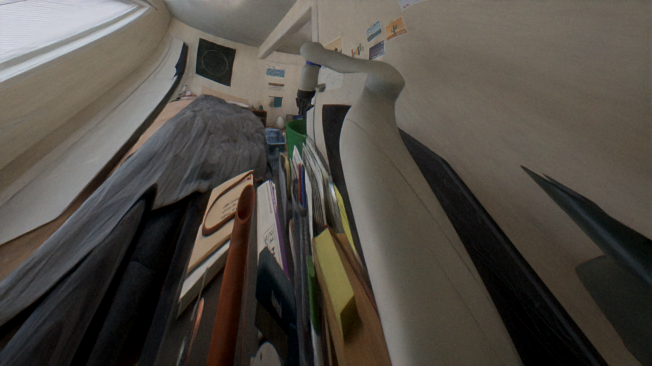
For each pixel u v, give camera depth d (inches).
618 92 13.88
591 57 14.25
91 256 23.81
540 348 12.57
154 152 49.03
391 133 9.42
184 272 23.89
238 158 49.25
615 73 13.97
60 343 21.69
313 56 19.68
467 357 6.53
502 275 12.78
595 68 14.16
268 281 20.83
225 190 27.12
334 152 21.76
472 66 15.99
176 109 90.16
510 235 16.00
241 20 120.32
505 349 7.01
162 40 121.92
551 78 14.58
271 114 124.06
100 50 84.17
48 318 21.88
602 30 14.34
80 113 96.12
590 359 11.79
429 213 7.64
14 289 42.23
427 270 6.89
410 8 20.75
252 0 96.54
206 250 23.60
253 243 24.46
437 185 13.74
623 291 12.44
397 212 7.27
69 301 22.11
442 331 6.55
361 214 7.30
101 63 88.10
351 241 20.33
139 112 93.15
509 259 12.47
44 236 77.51
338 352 18.74
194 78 116.73
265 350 15.90
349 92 28.84
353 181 7.72
